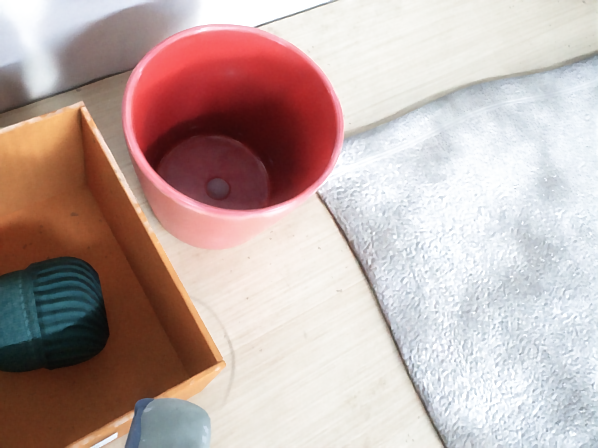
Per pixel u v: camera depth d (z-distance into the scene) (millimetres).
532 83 499
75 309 317
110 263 372
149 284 345
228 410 363
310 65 342
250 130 404
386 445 378
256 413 366
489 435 391
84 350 321
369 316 404
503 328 420
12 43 345
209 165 403
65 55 378
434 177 447
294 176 375
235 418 362
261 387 372
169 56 330
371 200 427
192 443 105
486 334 415
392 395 390
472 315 417
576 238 460
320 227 417
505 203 455
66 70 391
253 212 303
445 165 452
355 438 375
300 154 371
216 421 359
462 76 491
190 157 402
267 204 404
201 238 354
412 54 486
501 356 412
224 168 405
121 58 410
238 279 391
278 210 308
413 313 406
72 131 323
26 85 384
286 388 375
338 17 481
